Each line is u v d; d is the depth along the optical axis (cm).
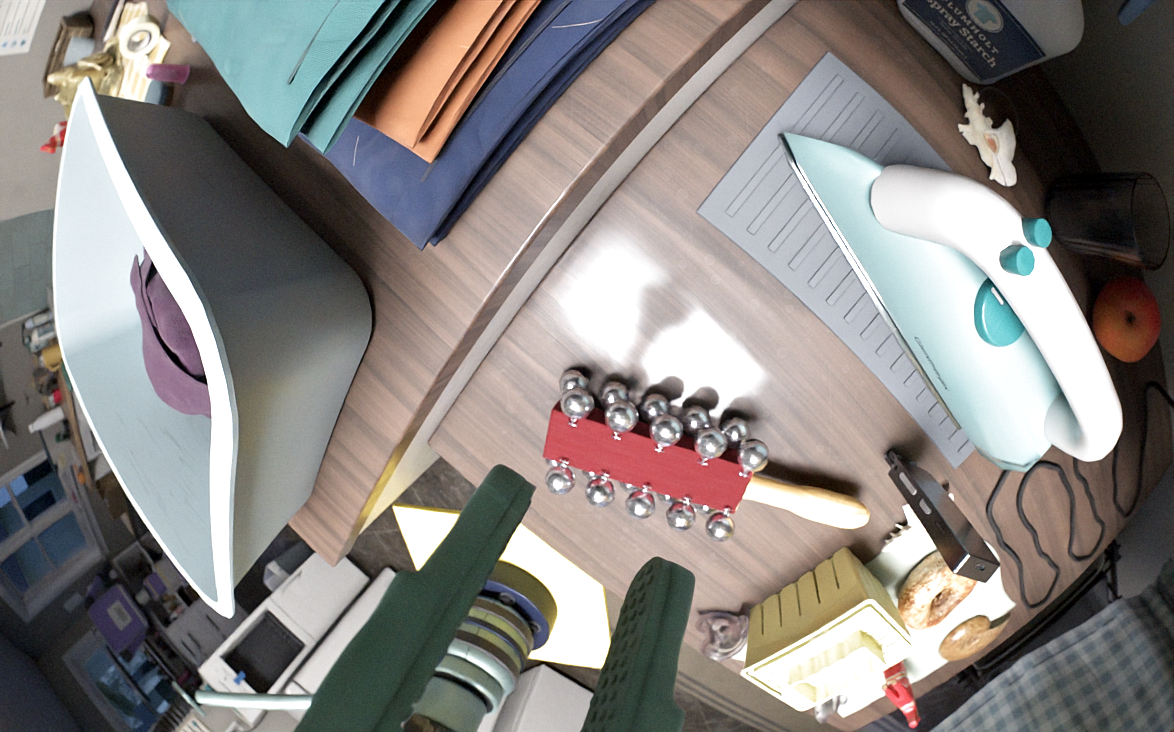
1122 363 19.9
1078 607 48.0
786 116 22.0
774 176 23.7
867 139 21.2
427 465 48.1
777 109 22.1
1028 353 16.8
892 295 21.7
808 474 30.8
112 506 139.4
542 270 27.7
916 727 173.2
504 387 33.1
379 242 21.7
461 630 48.5
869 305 25.2
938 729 33.1
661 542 35.6
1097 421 11.2
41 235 57.9
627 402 28.0
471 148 16.1
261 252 16.0
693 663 170.2
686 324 28.7
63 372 77.1
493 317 26.1
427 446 38.9
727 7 14.1
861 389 27.6
